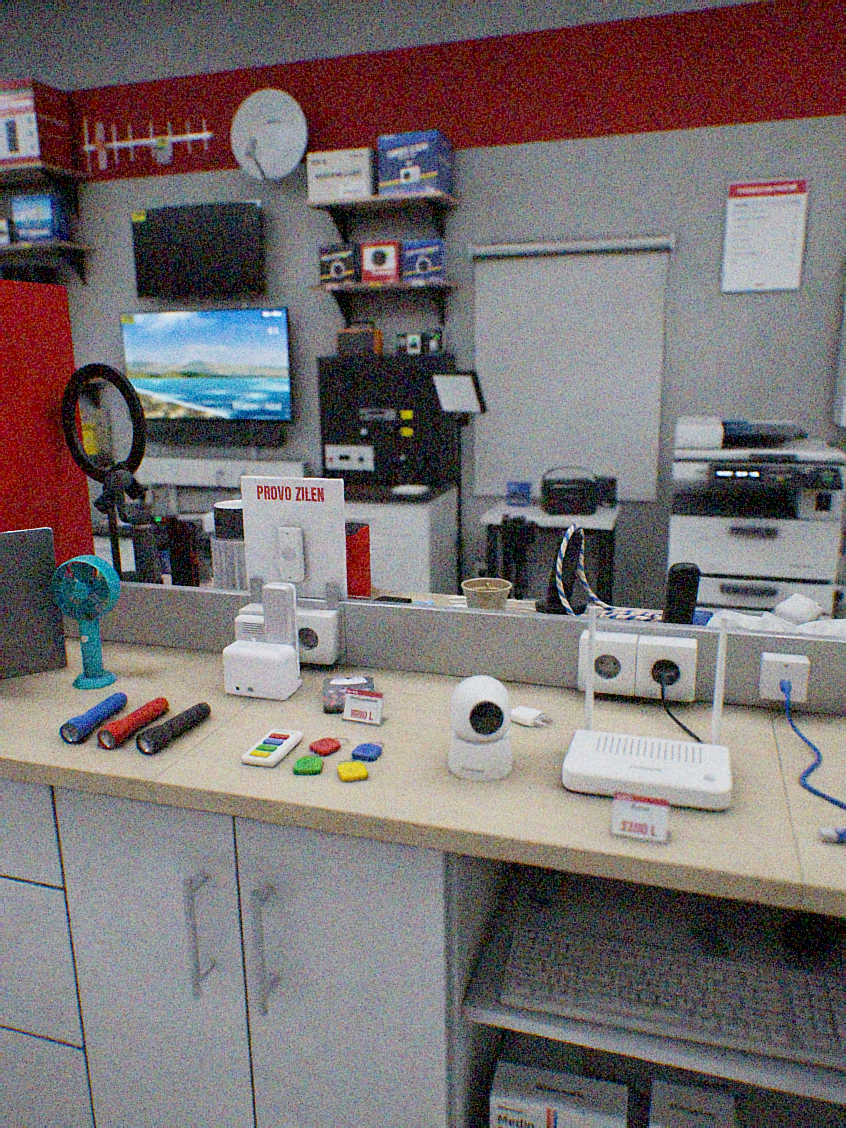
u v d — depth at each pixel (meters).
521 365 3.986
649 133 3.615
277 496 1.403
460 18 3.737
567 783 1.003
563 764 1.016
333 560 1.399
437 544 3.920
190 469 4.585
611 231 3.748
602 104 3.645
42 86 4.183
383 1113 1.086
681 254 3.684
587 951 1.115
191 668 1.426
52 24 4.324
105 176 4.427
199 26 4.097
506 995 1.056
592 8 3.573
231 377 4.354
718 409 3.782
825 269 3.532
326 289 3.957
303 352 4.316
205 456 4.626
